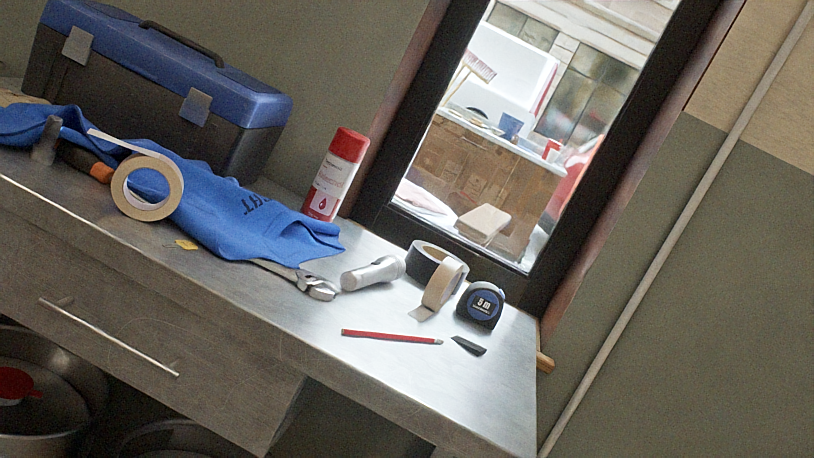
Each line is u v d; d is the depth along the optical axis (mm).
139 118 1210
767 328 1355
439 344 1059
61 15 1201
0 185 903
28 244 924
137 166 943
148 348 919
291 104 1347
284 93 1350
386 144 1656
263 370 897
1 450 1197
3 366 1431
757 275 1342
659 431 1421
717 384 1387
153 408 1605
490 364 1080
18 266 931
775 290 1341
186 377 916
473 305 1215
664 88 1536
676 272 1366
